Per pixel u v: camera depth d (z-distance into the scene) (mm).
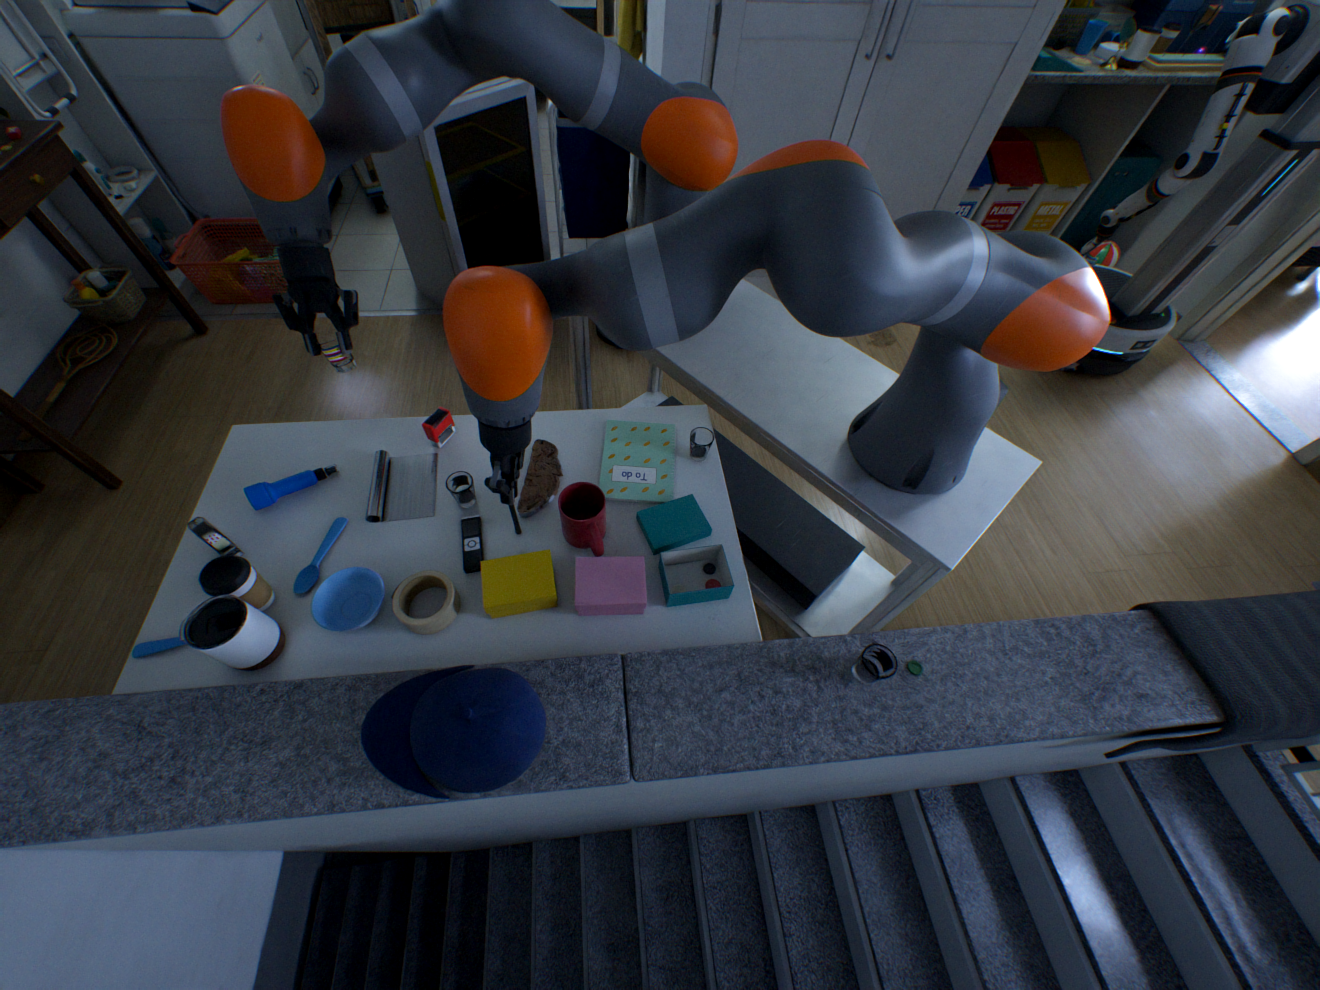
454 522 967
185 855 1084
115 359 1903
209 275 2433
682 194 1168
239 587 782
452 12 790
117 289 1953
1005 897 1722
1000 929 1675
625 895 2406
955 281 629
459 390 2180
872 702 755
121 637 1558
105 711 711
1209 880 1468
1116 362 2255
